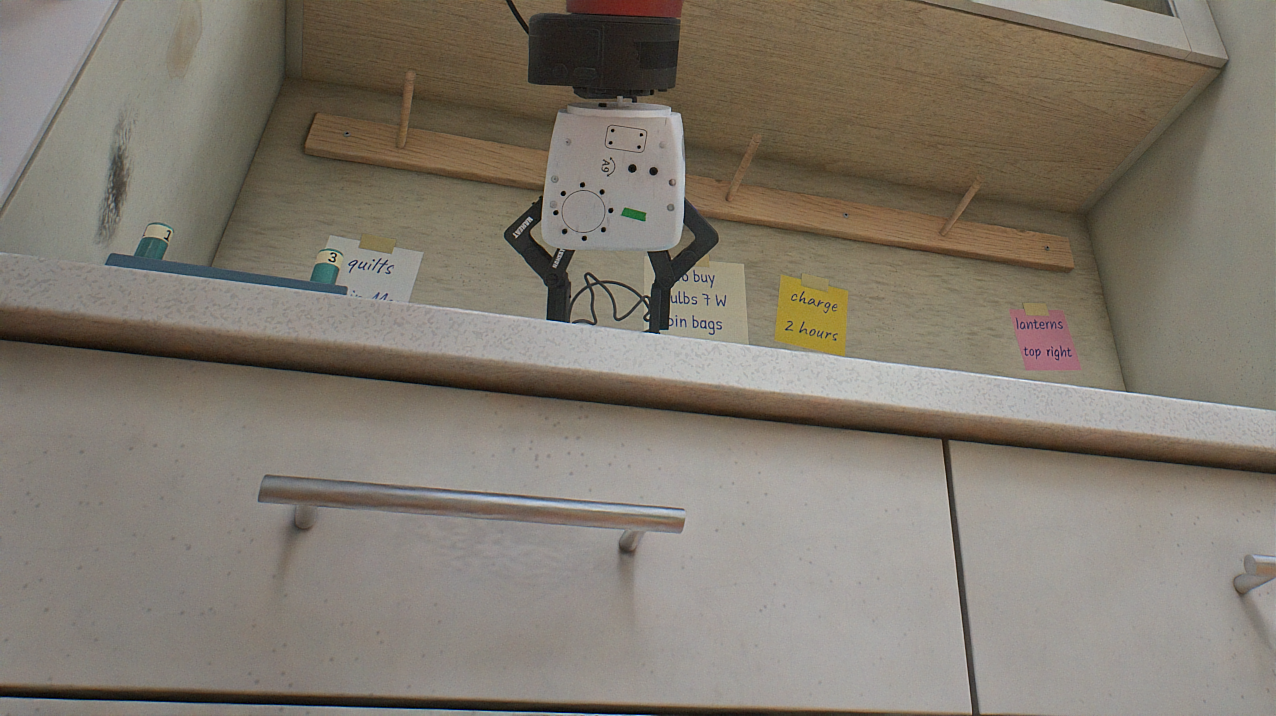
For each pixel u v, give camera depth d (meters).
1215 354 1.278
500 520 0.533
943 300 1.422
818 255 1.402
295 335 0.568
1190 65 1.364
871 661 0.581
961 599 0.626
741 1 1.248
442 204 1.271
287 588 0.515
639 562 0.575
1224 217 1.313
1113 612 0.645
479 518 0.529
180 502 0.523
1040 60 1.345
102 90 0.710
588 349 0.616
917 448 0.672
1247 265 1.258
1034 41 1.319
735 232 1.382
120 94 0.746
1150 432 0.708
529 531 0.567
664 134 0.784
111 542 0.504
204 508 0.525
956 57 1.335
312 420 0.567
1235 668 0.647
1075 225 1.589
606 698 0.529
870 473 0.651
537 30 0.770
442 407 0.593
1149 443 0.713
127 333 0.553
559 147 0.776
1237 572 0.690
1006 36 1.310
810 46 1.310
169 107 0.867
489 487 0.574
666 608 0.564
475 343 0.597
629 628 0.552
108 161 0.751
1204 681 0.636
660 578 0.573
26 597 0.480
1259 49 1.317
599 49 0.763
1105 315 1.497
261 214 1.190
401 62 1.302
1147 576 0.667
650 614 0.560
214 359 0.577
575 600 0.553
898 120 1.423
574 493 0.586
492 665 0.522
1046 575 0.646
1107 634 0.635
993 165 1.506
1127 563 0.668
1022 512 0.667
